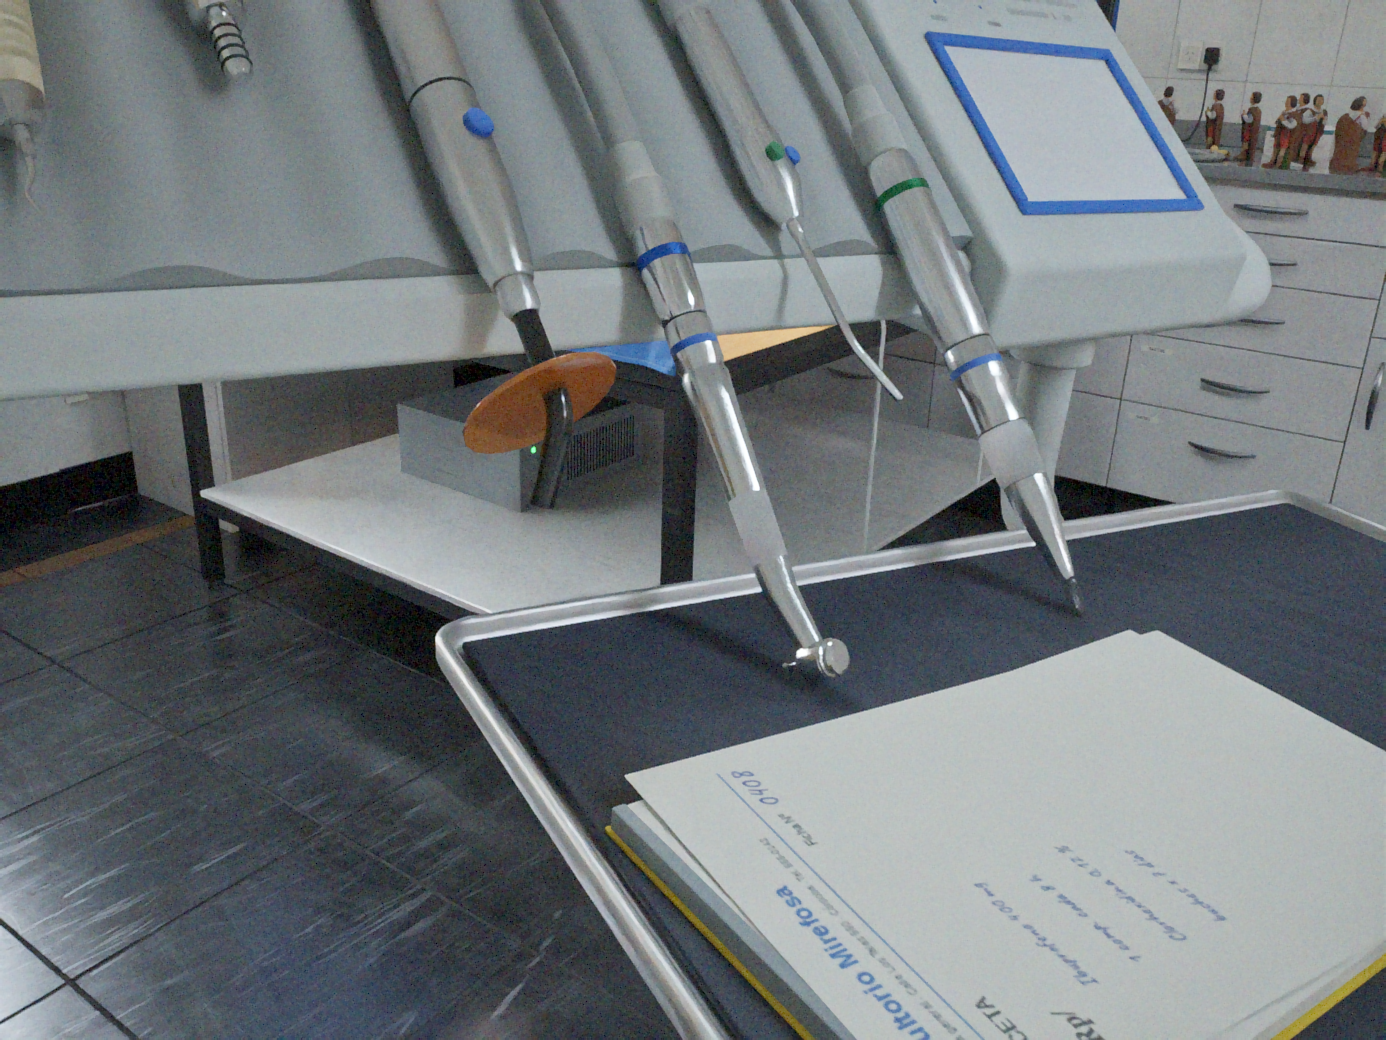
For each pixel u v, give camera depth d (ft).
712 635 1.290
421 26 1.237
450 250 1.209
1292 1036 0.815
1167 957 0.844
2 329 0.971
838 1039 0.754
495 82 1.311
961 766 1.047
